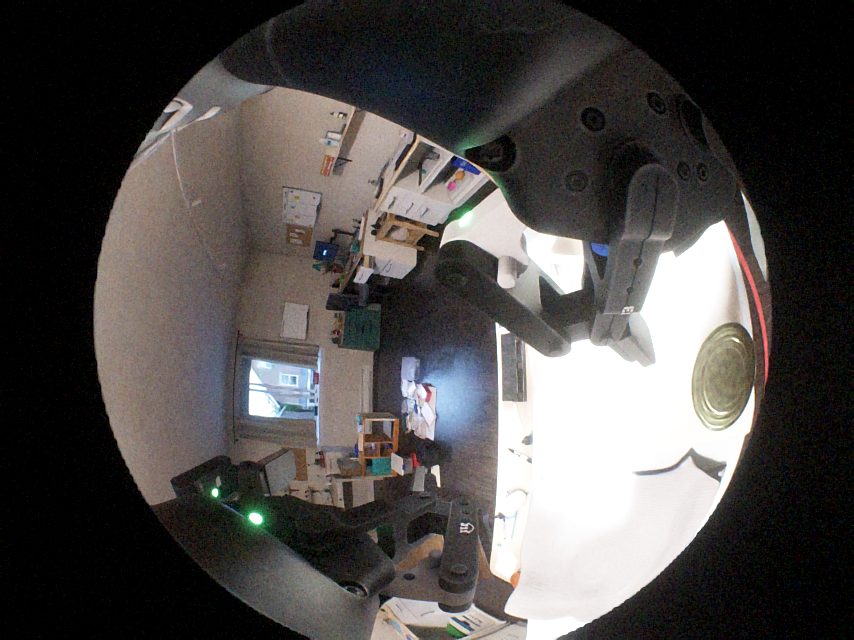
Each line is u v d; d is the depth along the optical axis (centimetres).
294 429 331.4
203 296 192.6
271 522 6.0
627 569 10.7
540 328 7.7
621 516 17.7
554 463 30.8
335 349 406.4
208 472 7.5
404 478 273.5
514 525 78.8
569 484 25.5
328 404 378.4
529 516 26.8
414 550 144.1
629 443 21.7
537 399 36.5
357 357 421.5
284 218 300.0
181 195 98.3
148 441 63.5
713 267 14.1
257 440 297.4
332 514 7.2
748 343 5.7
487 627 78.6
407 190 215.0
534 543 24.5
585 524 21.4
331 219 317.9
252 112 131.8
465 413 195.2
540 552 23.3
